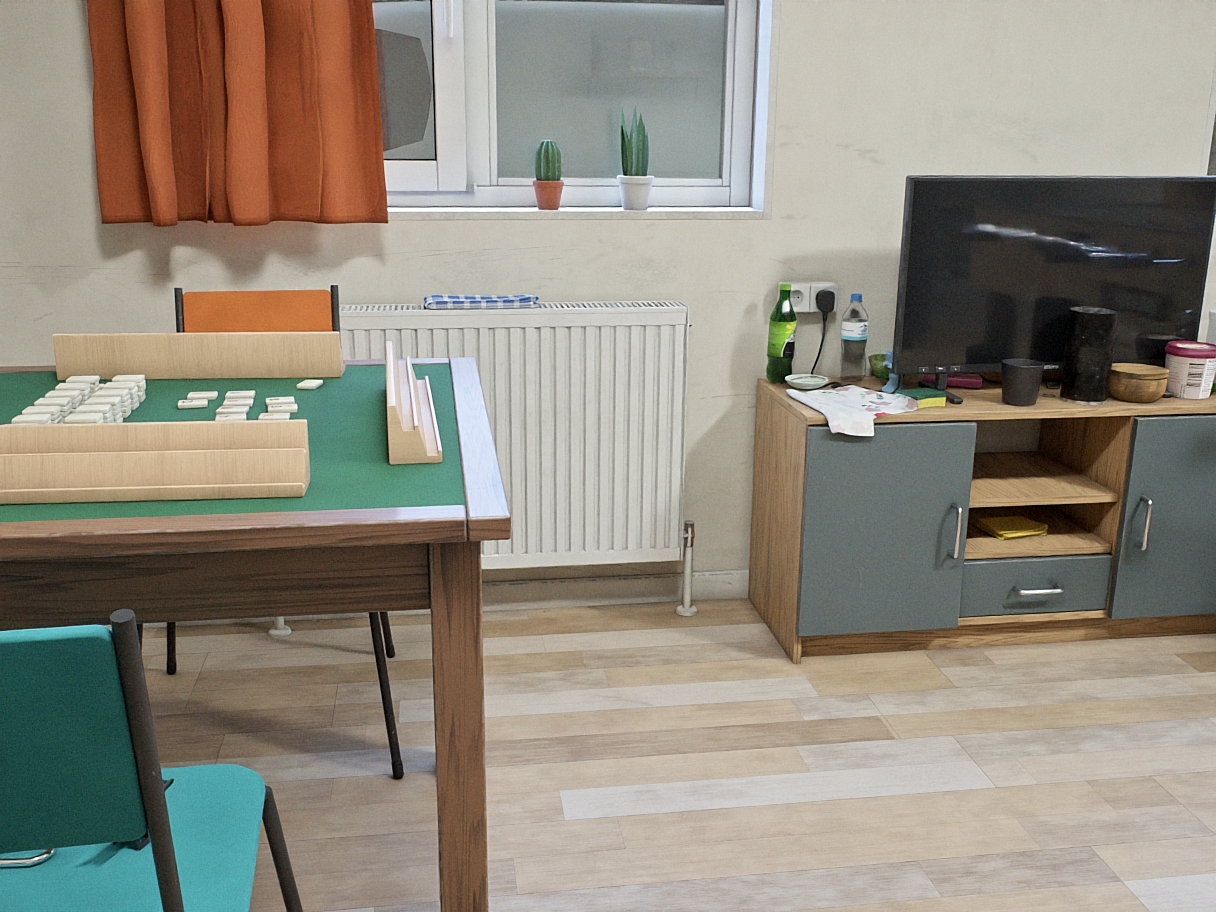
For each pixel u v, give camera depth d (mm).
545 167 2652
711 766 2188
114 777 851
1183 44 2768
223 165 2412
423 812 2033
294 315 2378
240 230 2568
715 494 2896
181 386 1799
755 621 2828
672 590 2934
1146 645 2717
